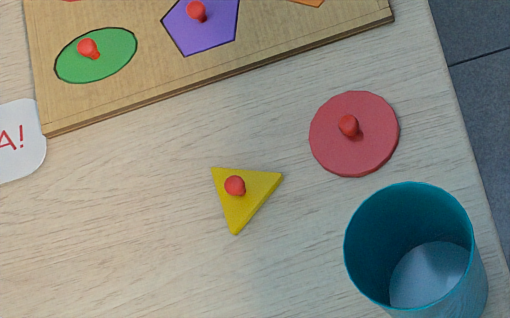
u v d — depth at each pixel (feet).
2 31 2.419
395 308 1.591
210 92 2.256
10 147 2.274
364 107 2.151
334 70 2.225
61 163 2.250
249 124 2.208
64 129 2.255
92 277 2.131
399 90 2.179
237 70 2.238
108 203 2.192
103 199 2.198
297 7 2.261
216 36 2.268
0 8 2.446
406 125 2.144
